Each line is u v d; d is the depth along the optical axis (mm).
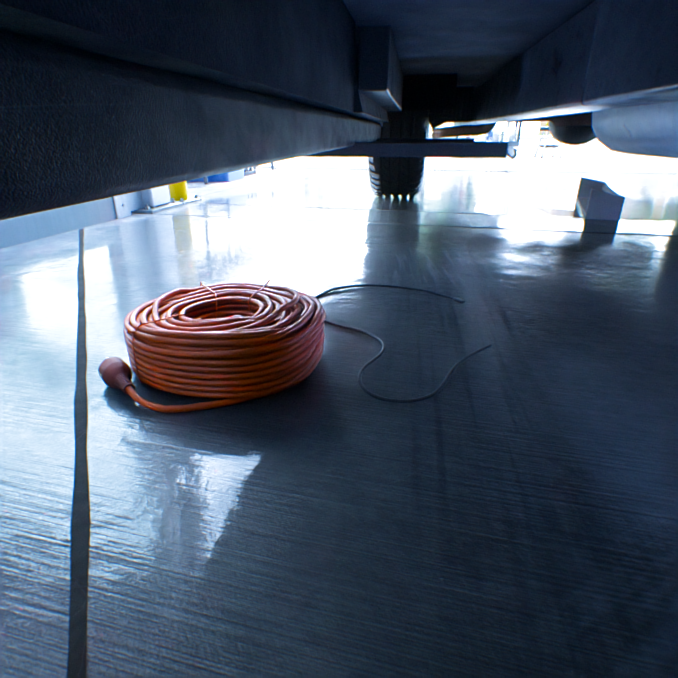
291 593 351
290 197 2484
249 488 455
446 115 2282
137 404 595
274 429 545
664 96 556
